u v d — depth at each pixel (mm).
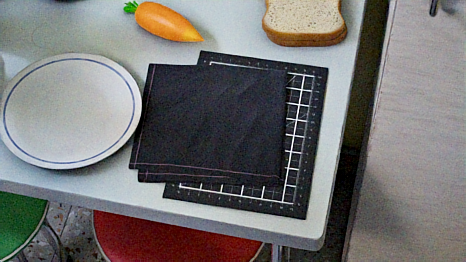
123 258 1463
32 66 1282
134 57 1317
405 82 1146
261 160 1207
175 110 1255
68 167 1184
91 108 1255
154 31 1317
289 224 1161
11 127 1224
